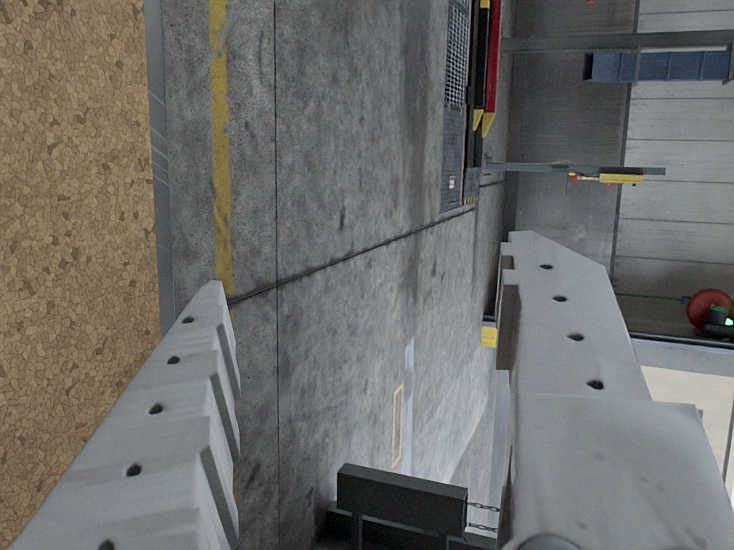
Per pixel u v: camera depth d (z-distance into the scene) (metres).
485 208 5.903
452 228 4.697
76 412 0.222
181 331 0.094
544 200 6.871
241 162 1.935
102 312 0.230
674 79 5.127
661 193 6.442
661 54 5.129
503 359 0.107
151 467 0.071
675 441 0.057
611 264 6.738
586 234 6.777
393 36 3.115
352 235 2.842
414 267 3.834
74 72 0.208
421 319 4.096
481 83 4.831
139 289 0.247
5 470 0.197
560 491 0.053
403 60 3.291
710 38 5.139
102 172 0.223
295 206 2.297
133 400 0.081
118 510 0.066
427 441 4.558
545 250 0.108
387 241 3.310
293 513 2.517
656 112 6.327
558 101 6.639
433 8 3.720
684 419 0.059
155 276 0.255
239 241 1.964
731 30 5.077
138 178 0.241
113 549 0.064
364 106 2.839
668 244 6.504
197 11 1.669
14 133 0.189
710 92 6.127
